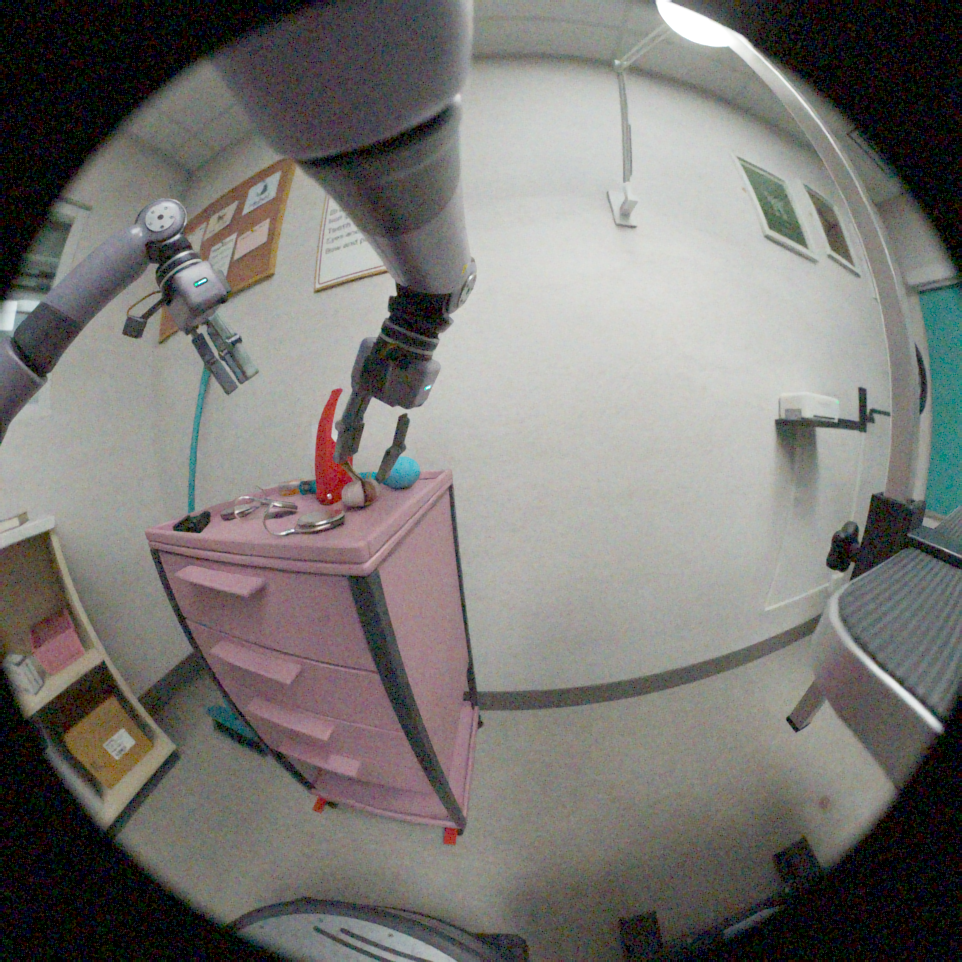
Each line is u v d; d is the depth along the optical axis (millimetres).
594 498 630
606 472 616
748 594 662
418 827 384
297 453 652
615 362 564
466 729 653
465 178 475
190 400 640
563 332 559
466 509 653
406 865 273
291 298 565
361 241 519
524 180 469
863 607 53
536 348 571
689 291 506
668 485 612
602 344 558
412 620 313
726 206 416
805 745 297
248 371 257
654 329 539
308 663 248
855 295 382
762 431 561
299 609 230
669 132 358
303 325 581
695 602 674
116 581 465
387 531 254
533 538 658
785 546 621
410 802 415
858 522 575
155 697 465
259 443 653
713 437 579
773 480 585
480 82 350
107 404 447
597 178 450
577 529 648
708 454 589
